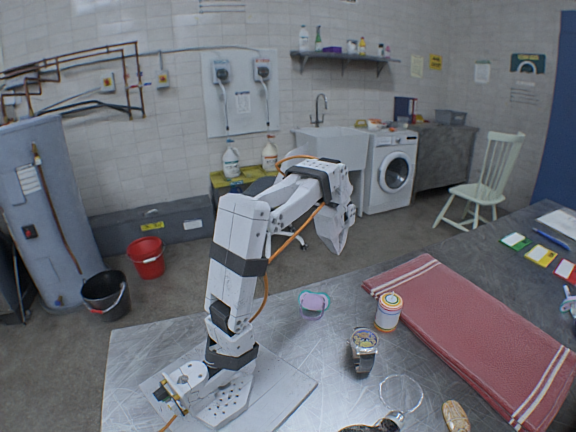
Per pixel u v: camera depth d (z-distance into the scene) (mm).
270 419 294
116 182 2370
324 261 2157
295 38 2402
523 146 2442
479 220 2624
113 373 354
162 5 1891
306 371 369
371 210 2820
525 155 2442
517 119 2432
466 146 3057
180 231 2448
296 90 2629
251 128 2619
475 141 3063
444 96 3298
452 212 2831
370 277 559
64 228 1501
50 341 1365
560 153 1498
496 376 301
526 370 295
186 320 467
